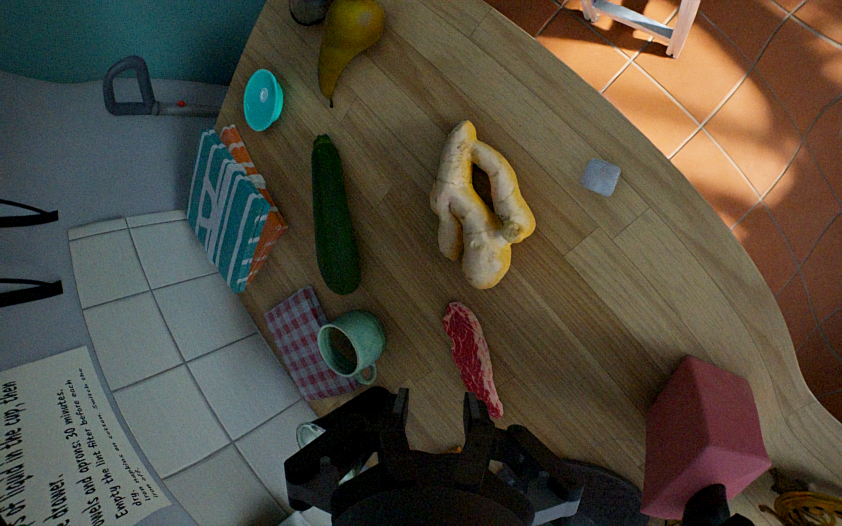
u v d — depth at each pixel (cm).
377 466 13.4
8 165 34.2
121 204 54.6
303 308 46.4
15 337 24.7
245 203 45.1
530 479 14.3
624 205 26.0
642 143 24.4
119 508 22.0
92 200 49.3
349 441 15.6
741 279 21.9
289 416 51.4
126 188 57.4
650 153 24.3
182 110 62.6
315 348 46.9
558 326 30.6
